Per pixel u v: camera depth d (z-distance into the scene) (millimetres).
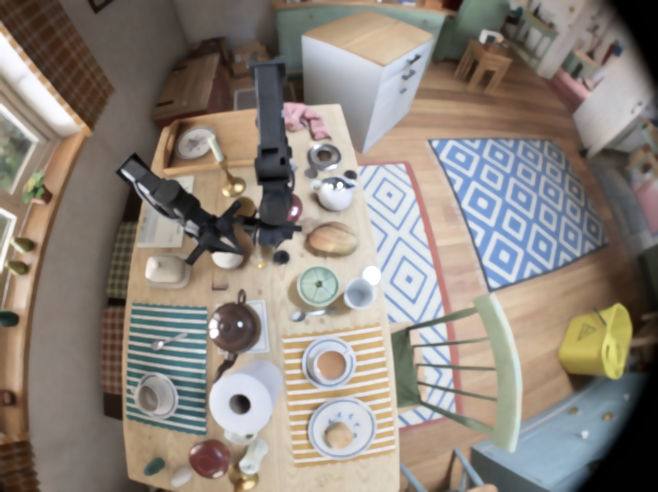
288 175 522
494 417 948
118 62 1148
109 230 1141
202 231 483
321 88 1617
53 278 745
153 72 1570
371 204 1631
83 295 900
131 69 1290
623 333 656
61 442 532
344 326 647
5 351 516
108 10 953
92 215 1019
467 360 1142
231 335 535
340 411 539
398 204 1613
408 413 1064
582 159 1659
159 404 522
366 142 1698
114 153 1198
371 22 1375
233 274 738
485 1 1423
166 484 461
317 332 644
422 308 1312
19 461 298
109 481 652
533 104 2042
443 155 1763
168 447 519
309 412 552
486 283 1315
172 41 1831
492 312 481
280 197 495
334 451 489
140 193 542
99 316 978
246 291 713
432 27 1678
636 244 1136
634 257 1094
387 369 580
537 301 1200
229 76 2412
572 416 636
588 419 521
